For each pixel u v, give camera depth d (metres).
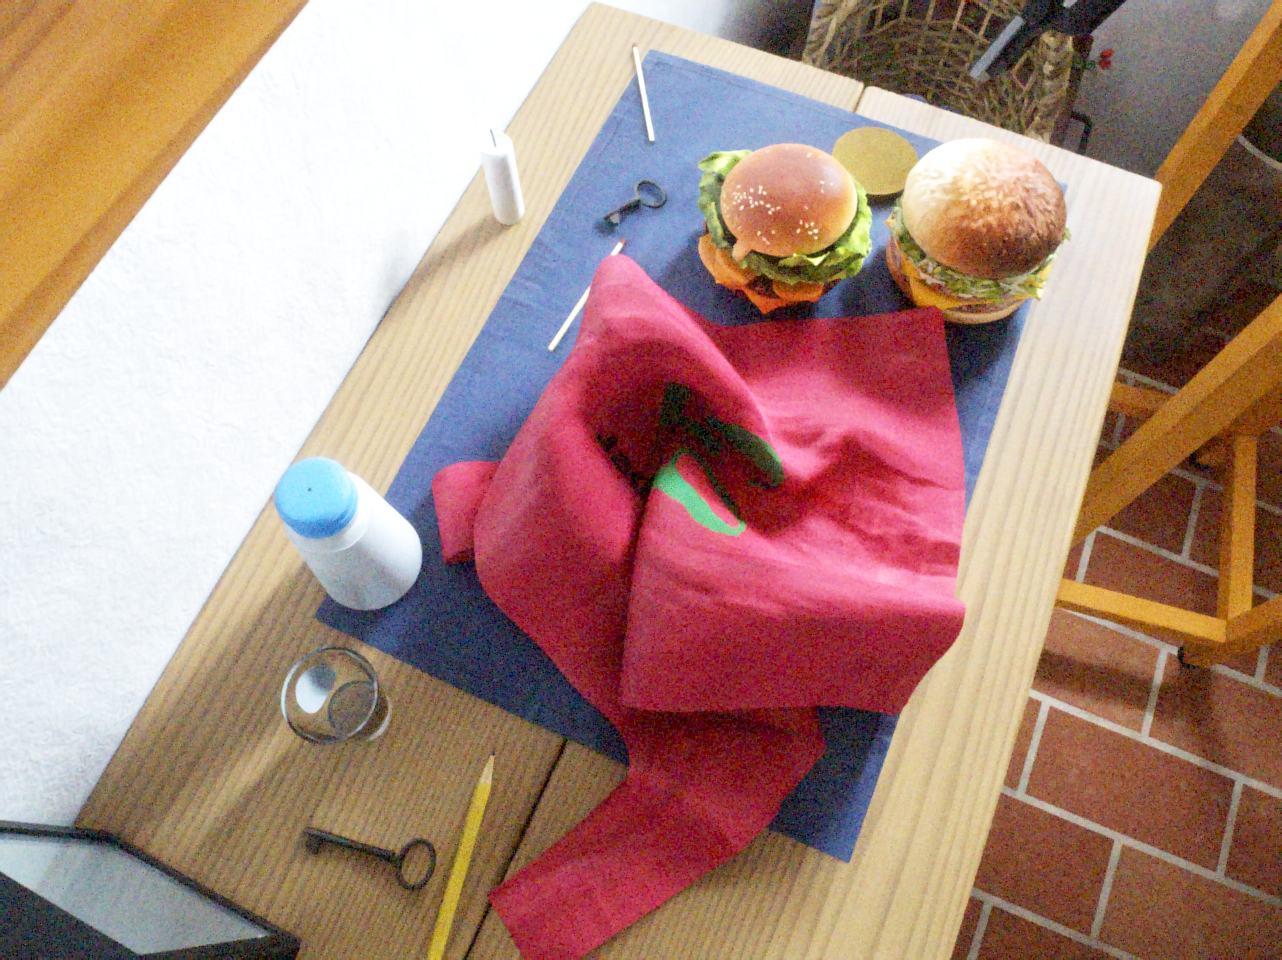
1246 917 1.238
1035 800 1.307
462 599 0.541
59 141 0.089
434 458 0.576
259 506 0.570
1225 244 1.292
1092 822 1.294
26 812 0.462
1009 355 0.600
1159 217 1.051
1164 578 1.430
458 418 0.587
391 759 0.508
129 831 0.493
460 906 0.478
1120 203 0.648
